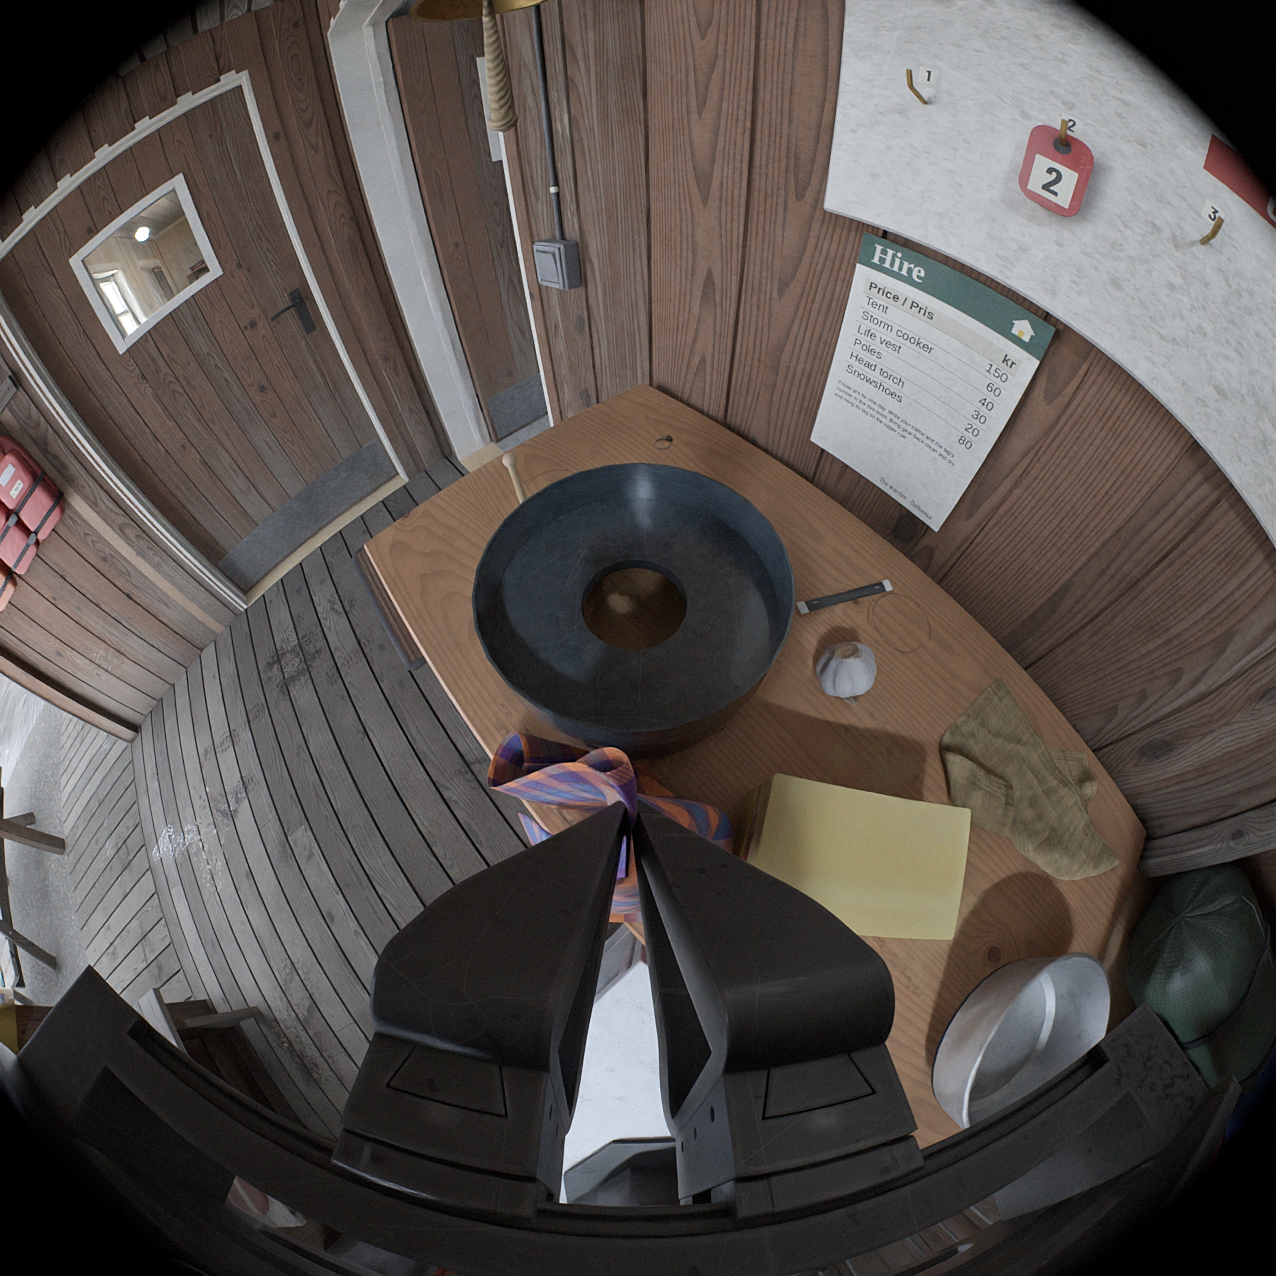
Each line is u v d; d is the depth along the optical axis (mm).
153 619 1154
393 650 1430
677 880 61
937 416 294
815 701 350
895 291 243
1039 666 343
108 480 709
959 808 226
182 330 677
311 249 802
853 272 263
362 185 703
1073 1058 117
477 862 1108
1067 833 261
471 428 1798
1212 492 110
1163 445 133
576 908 51
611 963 860
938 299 219
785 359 391
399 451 1706
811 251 274
